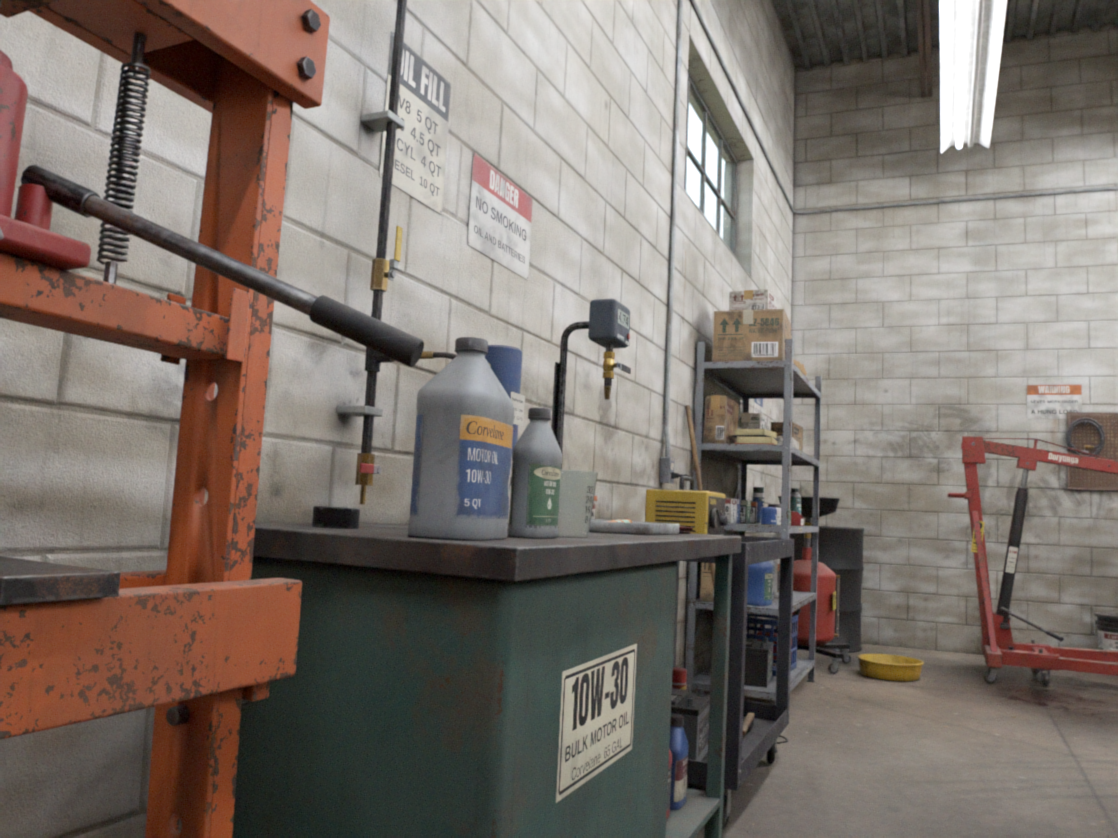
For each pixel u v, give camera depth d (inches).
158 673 31.63
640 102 137.25
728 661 92.32
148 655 31.23
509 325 96.16
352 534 48.91
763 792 111.78
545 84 104.34
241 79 39.83
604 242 122.74
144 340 33.99
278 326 62.60
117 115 33.68
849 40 265.53
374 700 48.70
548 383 105.44
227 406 37.73
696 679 163.19
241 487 37.65
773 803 107.54
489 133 91.44
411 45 77.79
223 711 36.63
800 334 273.17
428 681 47.41
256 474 38.48
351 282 70.20
